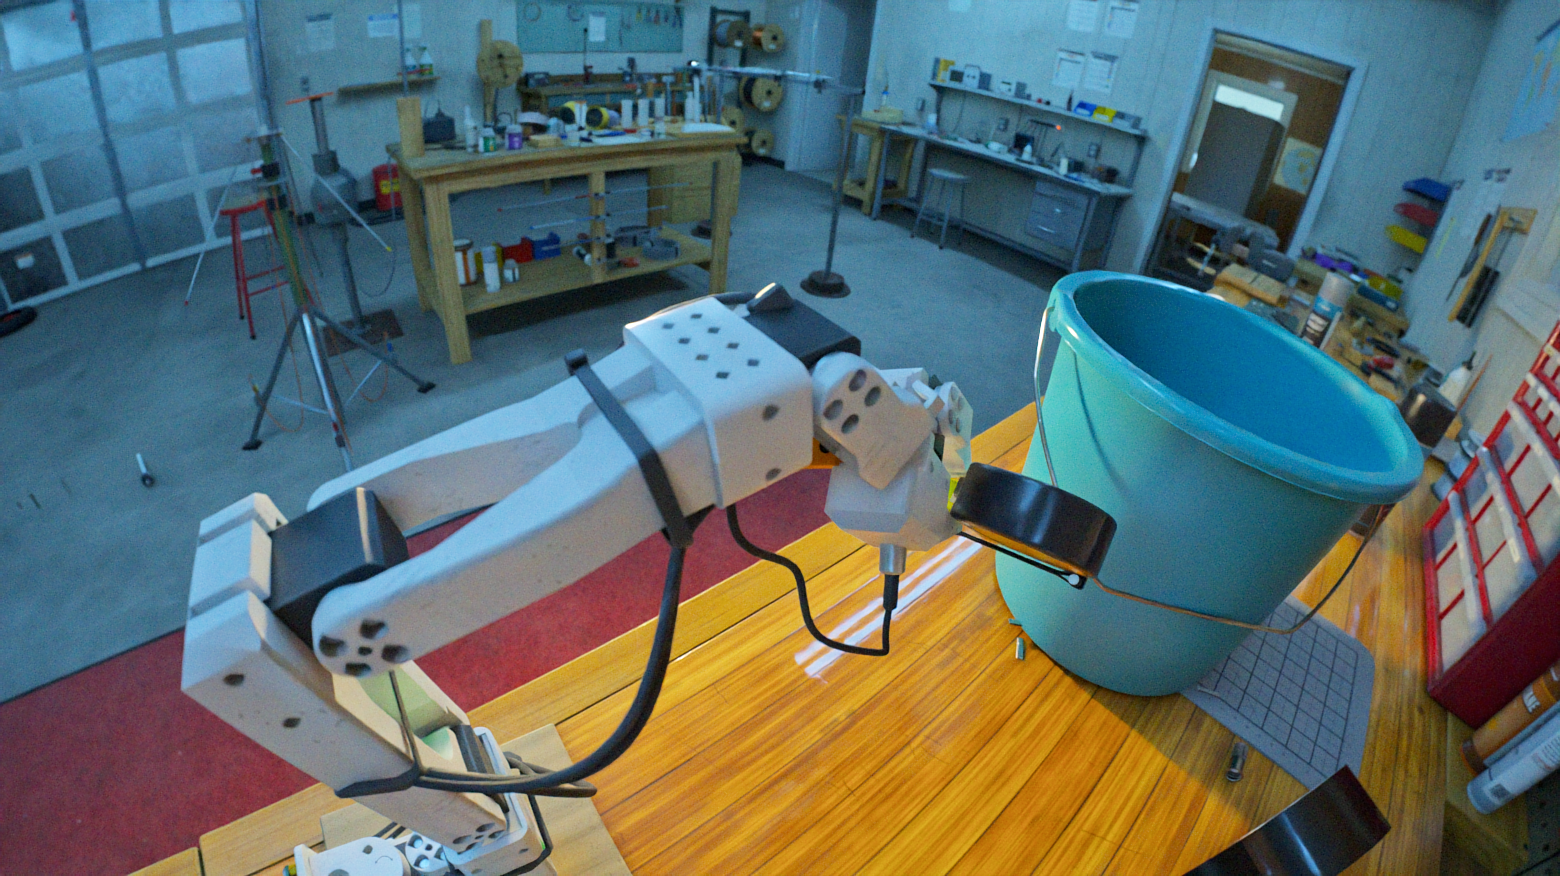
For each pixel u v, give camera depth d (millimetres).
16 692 852
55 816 688
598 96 4597
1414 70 2094
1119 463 325
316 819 260
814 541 506
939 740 363
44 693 883
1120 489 328
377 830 259
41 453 1544
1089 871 288
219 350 2324
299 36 3224
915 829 312
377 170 4015
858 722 371
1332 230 2813
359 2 3382
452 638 123
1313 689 392
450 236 2112
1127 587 345
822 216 4822
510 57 4094
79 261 2751
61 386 1918
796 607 446
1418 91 2123
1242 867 254
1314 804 233
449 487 149
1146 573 331
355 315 2497
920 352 2909
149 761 877
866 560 493
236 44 2910
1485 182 1292
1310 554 284
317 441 1885
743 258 3757
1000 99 4003
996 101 4303
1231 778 332
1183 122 3300
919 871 291
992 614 455
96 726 884
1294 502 260
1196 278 5139
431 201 1991
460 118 4426
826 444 193
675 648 405
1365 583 505
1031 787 336
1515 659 304
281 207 1378
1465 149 1738
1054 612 402
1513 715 280
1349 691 387
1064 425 371
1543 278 759
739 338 158
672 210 4192
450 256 2152
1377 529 561
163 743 922
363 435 1947
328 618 104
